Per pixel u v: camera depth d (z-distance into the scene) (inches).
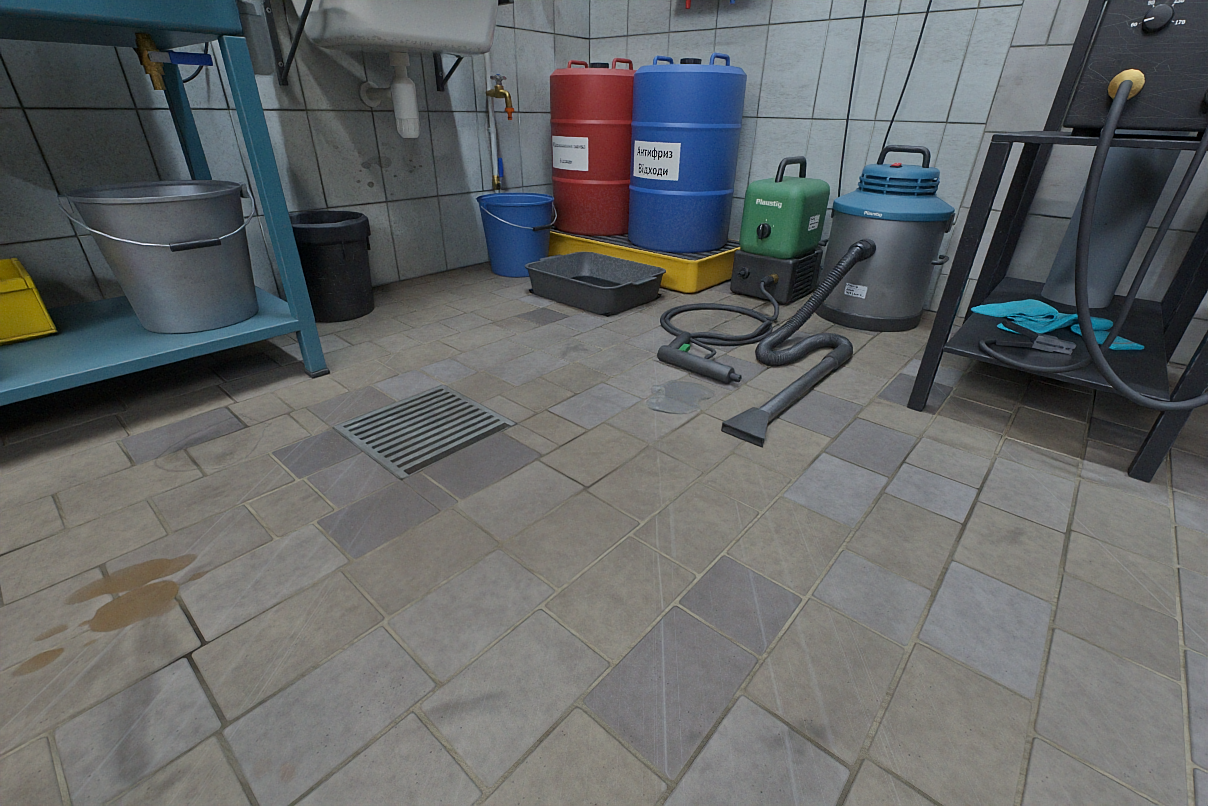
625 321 63.99
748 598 27.88
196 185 46.85
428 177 75.29
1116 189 47.94
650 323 63.52
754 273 70.72
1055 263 53.77
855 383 50.34
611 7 83.69
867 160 68.07
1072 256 51.75
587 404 45.95
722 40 74.55
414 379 49.50
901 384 50.32
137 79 50.67
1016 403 47.42
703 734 21.77
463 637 25.58
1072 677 24.22
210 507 33.40
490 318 64.18
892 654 25.11
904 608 27.49
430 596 27.70
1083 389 50.09
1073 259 51.70
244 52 38.21
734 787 20.06
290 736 21.41
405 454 38.99
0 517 32.25
